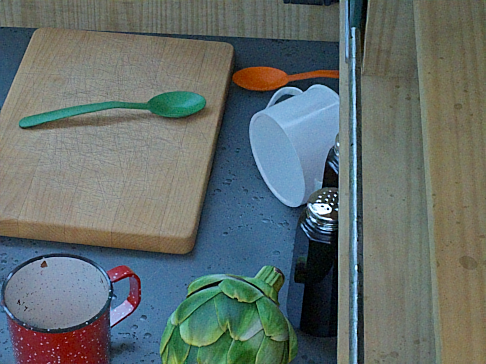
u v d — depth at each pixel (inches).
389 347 30.91
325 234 44.50
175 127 54.09
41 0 59.61
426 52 21.51
